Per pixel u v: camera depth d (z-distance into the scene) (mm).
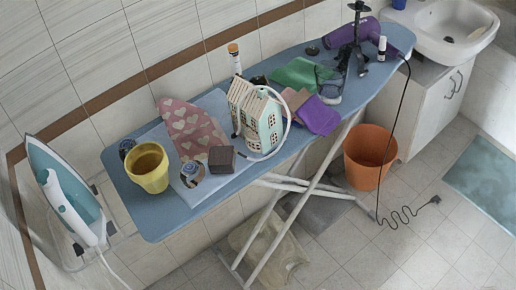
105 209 1183
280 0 1139
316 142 1809
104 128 1005
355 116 1261
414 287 1495
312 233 1753
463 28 1611
